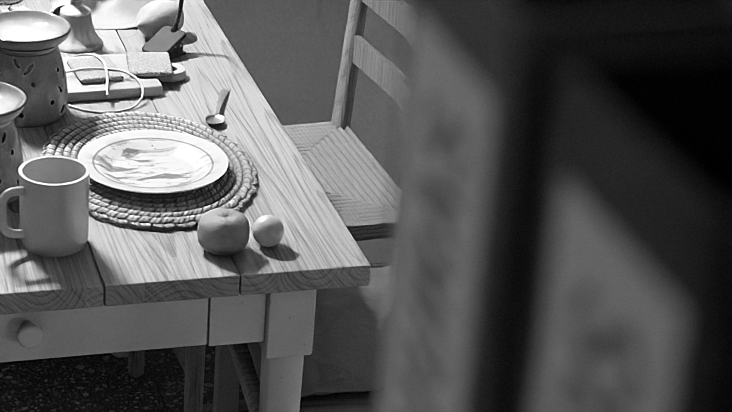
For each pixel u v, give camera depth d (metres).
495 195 0.349
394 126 3.735
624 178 0.298
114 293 2.318
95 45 2.958
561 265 0.323
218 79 2.890
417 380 0.399
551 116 0.342
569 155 0.317
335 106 3.498
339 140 3.463
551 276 0.328
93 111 2.751
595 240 0.309
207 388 3.566
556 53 0.337
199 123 2.728
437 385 0.387
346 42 3.448
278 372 2.496
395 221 0.408
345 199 3.253
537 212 0.350
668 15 0.342
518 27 0.335
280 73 3.621
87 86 2.794
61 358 3.626
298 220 2.496
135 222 2.445
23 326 2.343
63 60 2.874
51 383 3.546
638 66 0.323
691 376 0.281
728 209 0.340
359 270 2.399
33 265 2.342
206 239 2.377
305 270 2.379
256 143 2.697
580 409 0.319
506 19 0.339
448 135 0.372
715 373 0.277
